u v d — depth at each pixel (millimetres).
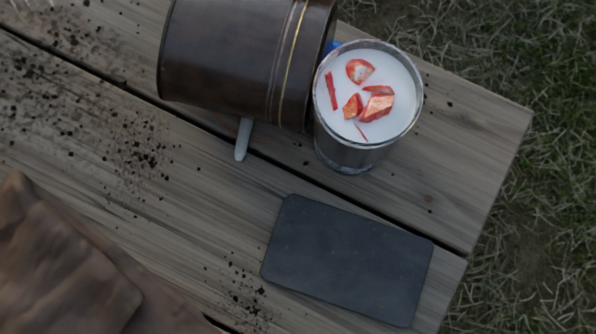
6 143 548
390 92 444
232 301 529
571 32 1425
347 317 528
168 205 542
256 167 548
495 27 1416
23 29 565
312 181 563
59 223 516
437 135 556
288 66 482
